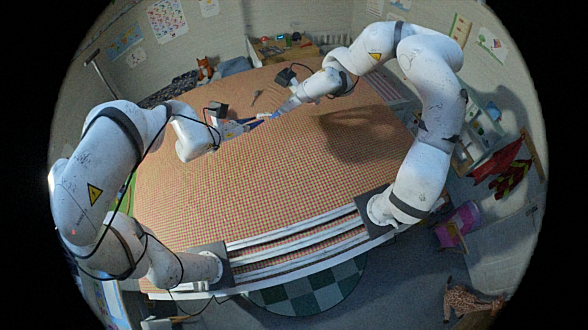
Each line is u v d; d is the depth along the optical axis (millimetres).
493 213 870
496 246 694
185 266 341
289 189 709
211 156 796
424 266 1157
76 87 509
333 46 2092
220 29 1539
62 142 415
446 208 1399
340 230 595
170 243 590
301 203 679
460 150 1125
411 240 1292
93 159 89
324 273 1215
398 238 1314
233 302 1094
